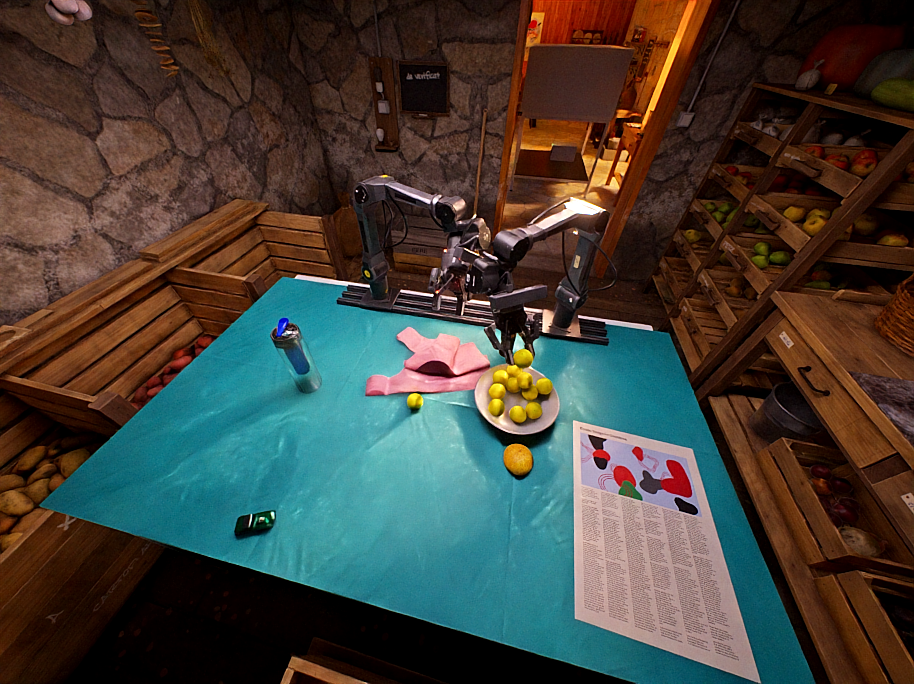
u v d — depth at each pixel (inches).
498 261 26.20
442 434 32.34
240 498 27.66
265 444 31.27
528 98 142.70
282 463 29.93
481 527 26.33
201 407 34.18
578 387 36.92
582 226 29.76
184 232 60.34
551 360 39.90
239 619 46.16
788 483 49.79
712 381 63.25
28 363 43.84
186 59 59.60
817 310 47.09
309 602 47.63
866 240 53.28
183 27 58.18
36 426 45.71
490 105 85.34
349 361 39.25
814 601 41.37
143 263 53.87
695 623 22.23
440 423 33.25
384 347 41.07
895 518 32.76
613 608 22.74
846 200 44.70
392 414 33.93
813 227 52.52
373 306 45.54
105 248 52.57
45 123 43.82
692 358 75.01
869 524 47.72
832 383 41.03
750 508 58.15
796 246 51.14
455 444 31.58
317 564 24.34
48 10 31.86
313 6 79.81
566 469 29.95
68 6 31.63
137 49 52.17
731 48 68.54
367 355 40.01
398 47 81.53
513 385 34.61
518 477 29.34
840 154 52.83
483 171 97.18
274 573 23.90
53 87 43.96
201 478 28.82
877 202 44.16
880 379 37.51
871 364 39.42
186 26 58.63
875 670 35.32
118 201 53.14
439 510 27.22
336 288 50.23
